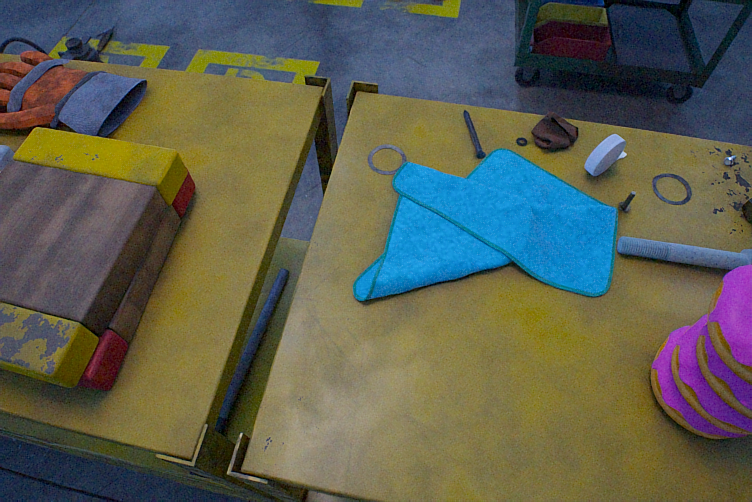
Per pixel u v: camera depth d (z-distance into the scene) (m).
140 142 0.632
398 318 0.501
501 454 0.432
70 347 0.409
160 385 0.468
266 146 0.624
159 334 0.495
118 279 0.459
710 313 0.353
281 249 1.037
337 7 2.341
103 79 0.663
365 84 0.669
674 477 0.418
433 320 0.499
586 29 1.894
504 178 0.589
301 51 2.173
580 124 0.637
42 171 0.505
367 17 2.296
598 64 1.843
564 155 0.609
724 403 0.378
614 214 0.549
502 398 0.458
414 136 0.629
